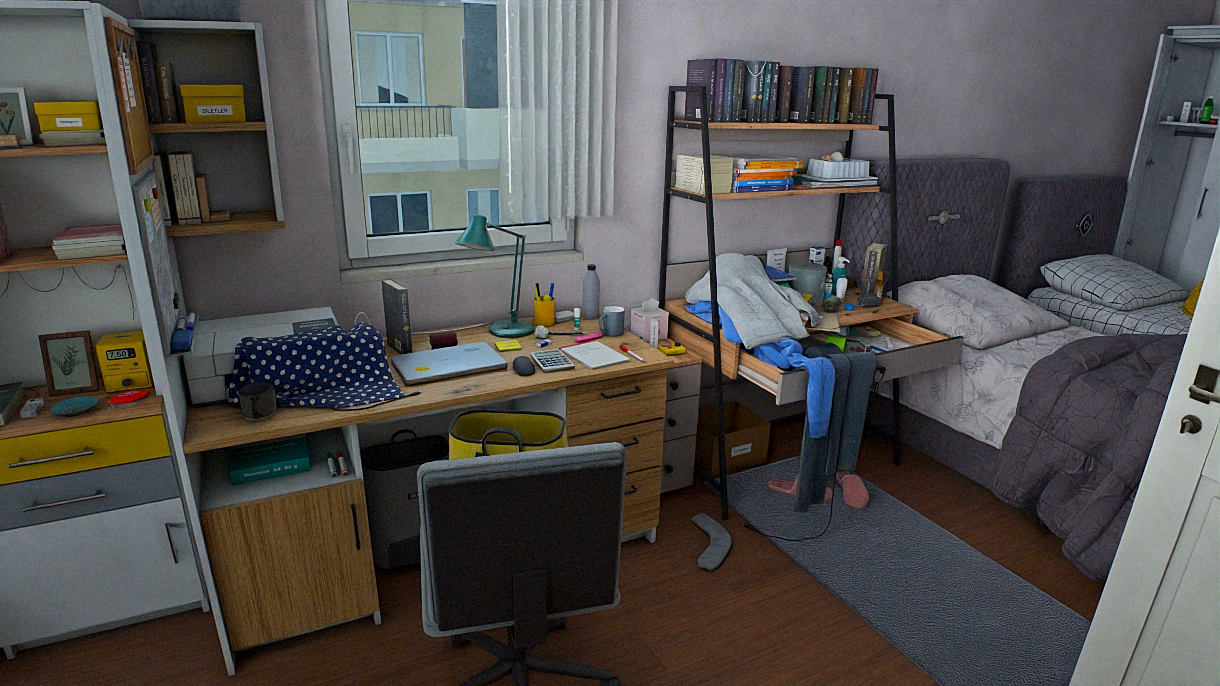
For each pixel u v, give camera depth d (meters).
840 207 3.240
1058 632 2.129
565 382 2.124
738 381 3.299
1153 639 1.544
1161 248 4.771
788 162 2.744
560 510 1.418
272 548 1.879
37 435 1.765
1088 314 3.581
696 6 2.618
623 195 2.730
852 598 2.284
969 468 2.873
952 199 3.320
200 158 2.012
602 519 1.457
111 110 1.395
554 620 2.072
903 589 2.328
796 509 2.547
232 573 1.848
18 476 1.772
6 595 1.842
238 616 1.893
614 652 2.053
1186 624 1.469
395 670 1.962
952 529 2.673
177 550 2.028
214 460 2.016
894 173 2.946
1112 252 4.295
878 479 3.024
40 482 1.801
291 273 2.254
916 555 2.505
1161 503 1.500
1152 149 4.317
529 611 1.489
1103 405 2.320
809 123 2.815
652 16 2.550
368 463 2.395
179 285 2.055
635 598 2.280
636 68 2.587
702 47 2.685
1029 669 1.986
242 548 1.839
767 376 2.441
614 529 1.477
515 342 2.390
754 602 2.271
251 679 1.905
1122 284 3.581
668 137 2.706
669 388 2.641
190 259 2.103
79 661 1.926
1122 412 2.286
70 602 1.929
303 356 1.932
